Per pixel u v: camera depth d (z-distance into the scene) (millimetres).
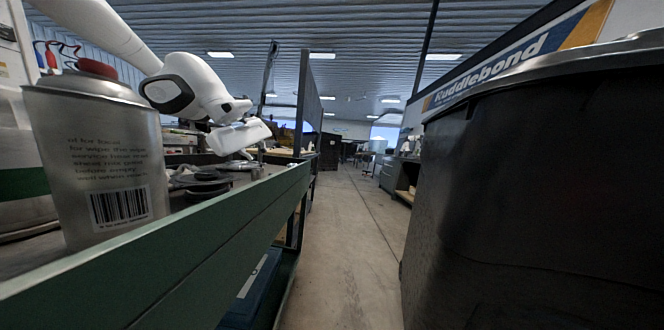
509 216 271
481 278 333
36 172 132
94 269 69
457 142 356
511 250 283
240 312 457
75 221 112
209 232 136
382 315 668
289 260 781
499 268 311
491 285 327
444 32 4239
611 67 175
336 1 3648
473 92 286
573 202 229
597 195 216
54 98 94
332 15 4013
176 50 6399
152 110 135
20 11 802
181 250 111
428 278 449
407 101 3732
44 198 138
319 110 1399
